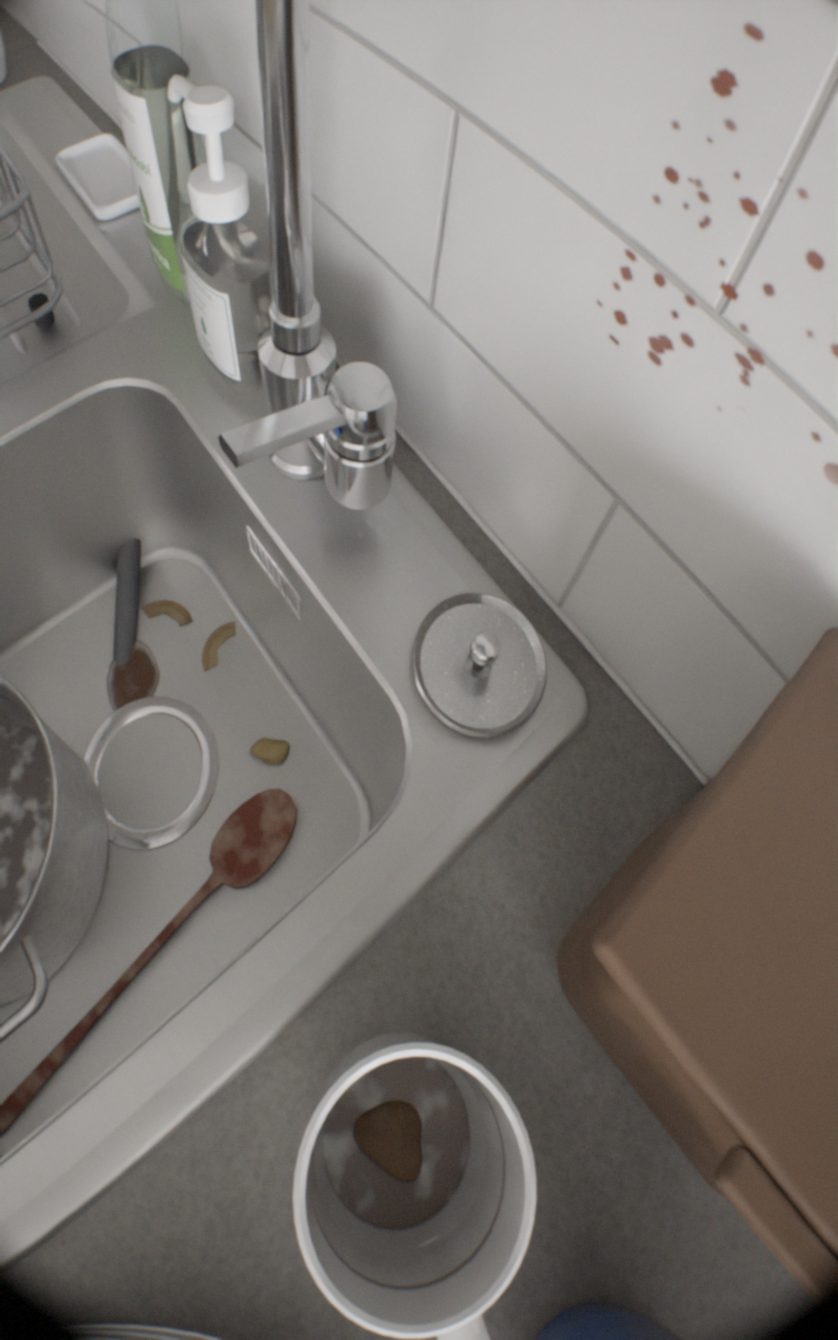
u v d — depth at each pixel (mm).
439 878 323
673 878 177
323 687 465
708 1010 162
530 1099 285
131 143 378
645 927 170
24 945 347
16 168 384
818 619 252
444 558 403
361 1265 208
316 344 350
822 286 189
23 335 451
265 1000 287
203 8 375
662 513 294
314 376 354
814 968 170
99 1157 249
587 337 279
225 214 346
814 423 215
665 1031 160
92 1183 243
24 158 551
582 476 325
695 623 311
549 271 277
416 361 392
